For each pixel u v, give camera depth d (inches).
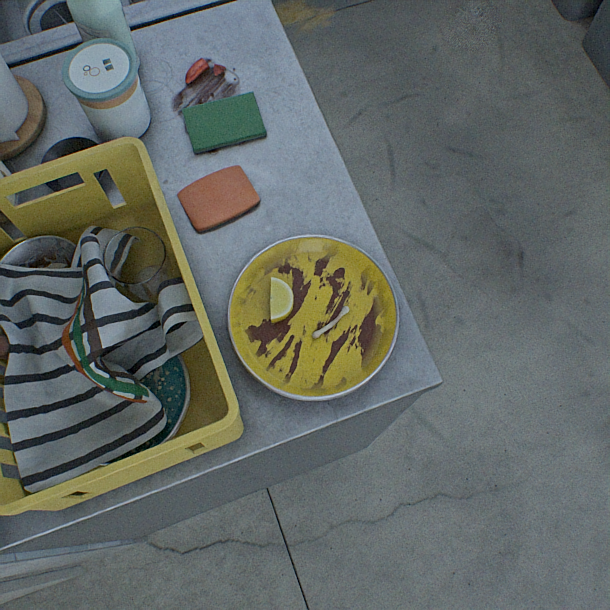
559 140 73.39
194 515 54.12
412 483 60.42
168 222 25.84
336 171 33.46
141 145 27.06
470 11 79.80
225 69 35.63
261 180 33.26
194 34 36.46
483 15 79.60
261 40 36.32
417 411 62.73
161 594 57.06
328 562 58.05
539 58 77.39
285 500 59.84
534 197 70.84
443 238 69.09
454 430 62.12
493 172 71.89
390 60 77.07
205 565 57.91
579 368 64.28
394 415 36.39
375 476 60.62
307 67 76.65
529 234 69.30
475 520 59.33
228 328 29.22
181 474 28.22
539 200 70.71
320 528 59.03
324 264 31.16
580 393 63.41
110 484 26.04
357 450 54.77
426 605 56.86
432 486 60.34
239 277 30.08
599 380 63.87
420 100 75.12
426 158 72.46
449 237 69.13
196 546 58.45
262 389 29.52
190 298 24.79
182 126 34.34
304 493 60.06
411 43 77.97
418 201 70.60
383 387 29.58
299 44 77.81
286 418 29.07
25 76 35.46
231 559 58.09
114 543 47.75
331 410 29.20
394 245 68.79
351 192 33.04
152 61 35.80
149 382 28.44
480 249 68.67
